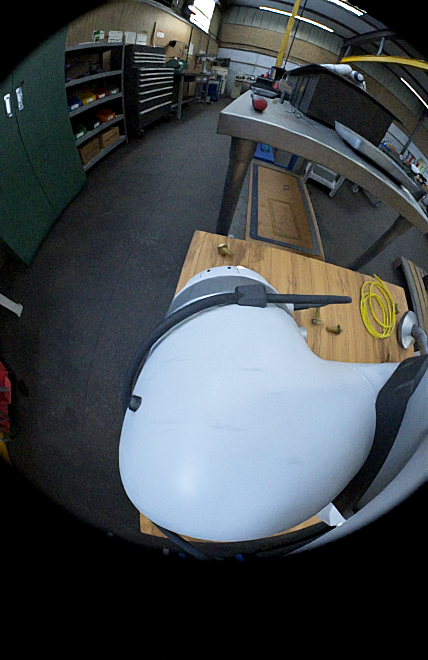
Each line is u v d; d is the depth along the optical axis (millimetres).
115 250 936
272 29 1882
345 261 1216
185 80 2009
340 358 230
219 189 1352
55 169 744
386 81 1965
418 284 1147
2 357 379
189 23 959
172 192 1253
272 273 288
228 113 206
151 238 1018
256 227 816
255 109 265
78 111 710
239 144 272
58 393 473
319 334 247
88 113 1037
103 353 659
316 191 1666
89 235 952
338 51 1904
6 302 465
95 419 478
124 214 1079
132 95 1167
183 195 1251
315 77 280
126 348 700
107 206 1095
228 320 56
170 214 1136
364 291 307
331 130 375
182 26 972
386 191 241
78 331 673
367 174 231
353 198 1861
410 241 1857
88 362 615
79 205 1064
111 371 628
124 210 1097
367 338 254
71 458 274
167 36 995
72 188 1009
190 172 1425
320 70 240
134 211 1105
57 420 383
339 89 267
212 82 3787
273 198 963
